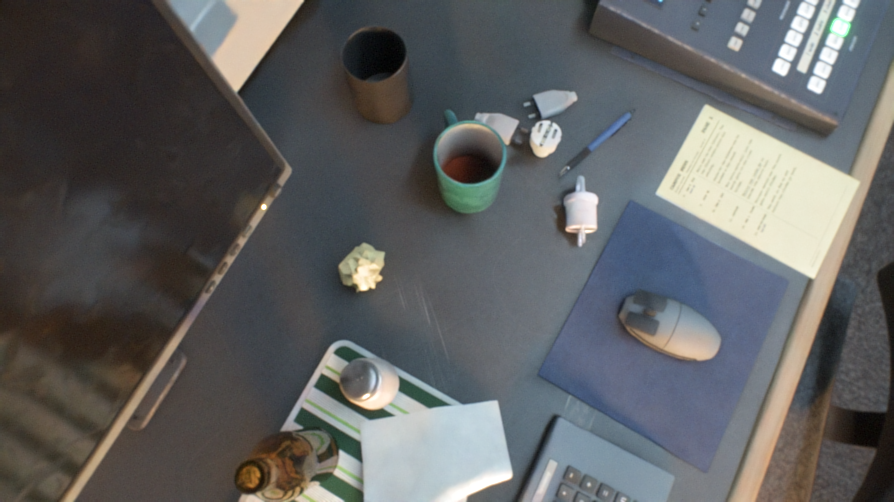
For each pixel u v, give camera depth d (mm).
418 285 668
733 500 590
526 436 615
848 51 706
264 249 687
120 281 380
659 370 628
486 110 732
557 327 648
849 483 1260
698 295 651
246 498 602
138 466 618
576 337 641
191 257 446
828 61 698
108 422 447
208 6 558
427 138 723
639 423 612
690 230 674
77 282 344
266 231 693
